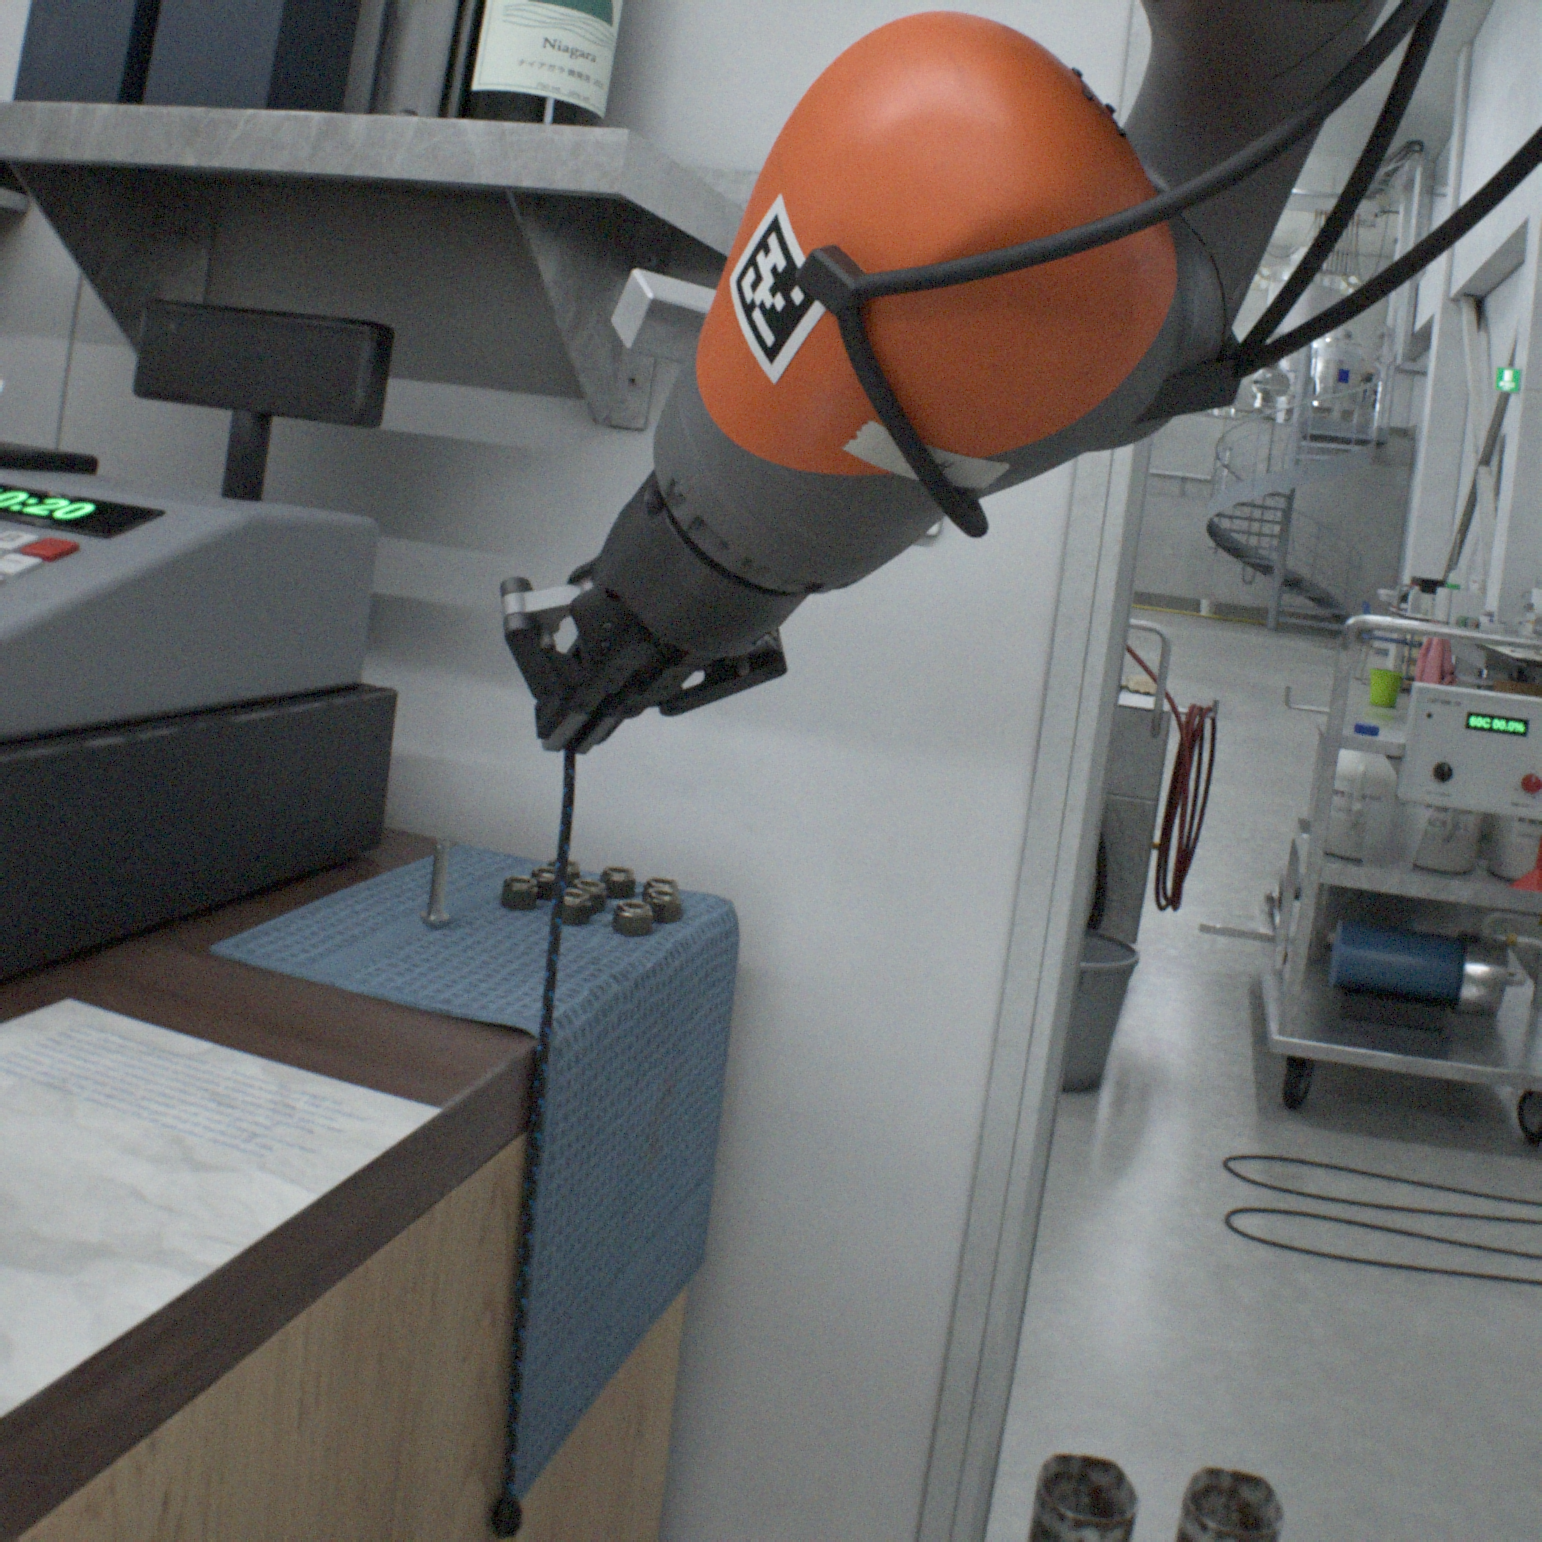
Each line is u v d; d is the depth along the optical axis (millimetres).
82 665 638
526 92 886
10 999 577
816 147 433
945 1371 906
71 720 634
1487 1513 1697
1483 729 2908
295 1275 456
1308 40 417
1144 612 22404
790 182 441
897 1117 923
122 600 660
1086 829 950
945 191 403
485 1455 619
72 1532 349
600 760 972
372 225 1023
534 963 731
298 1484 464
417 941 737
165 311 868
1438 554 18363
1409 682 13691
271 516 773
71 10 902
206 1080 539
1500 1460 1818
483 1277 602
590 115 920
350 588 852
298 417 849
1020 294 412
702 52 978
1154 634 17805
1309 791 7441
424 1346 552
